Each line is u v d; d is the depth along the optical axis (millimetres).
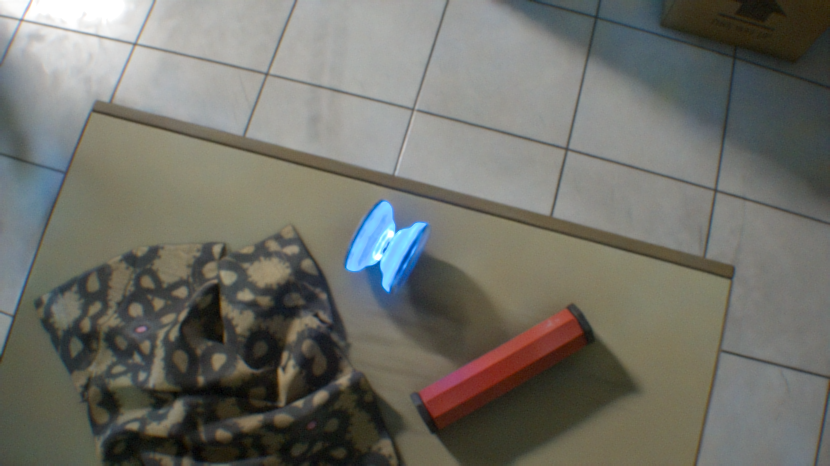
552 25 1494
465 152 1422
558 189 1407
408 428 521
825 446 1281
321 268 550
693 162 1422
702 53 1484
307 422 490
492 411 524
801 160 1426
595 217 1392
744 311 1347
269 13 1498
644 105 1451
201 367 495
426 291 546
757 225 1390
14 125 1434
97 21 1496
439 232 558
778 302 1351
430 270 550
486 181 1408
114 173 568
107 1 1509
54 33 1489
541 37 1487
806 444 1282
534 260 553
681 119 1445
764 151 1429
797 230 1388
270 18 1495
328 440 513
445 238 556
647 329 540
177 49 1477
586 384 529
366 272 549
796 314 1346
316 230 557
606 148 1427
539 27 1493
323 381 524
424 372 531
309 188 566
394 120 1438
